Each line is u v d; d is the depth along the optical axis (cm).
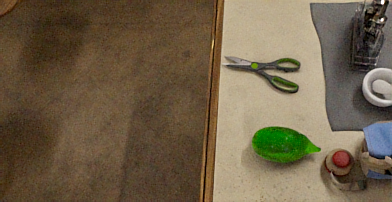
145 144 184.1
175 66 203.3
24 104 203.2
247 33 115.2
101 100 198.8
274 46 111.9
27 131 195.3
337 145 95.9
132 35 216.6
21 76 212.1
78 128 192.6
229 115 103.2
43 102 202.4
